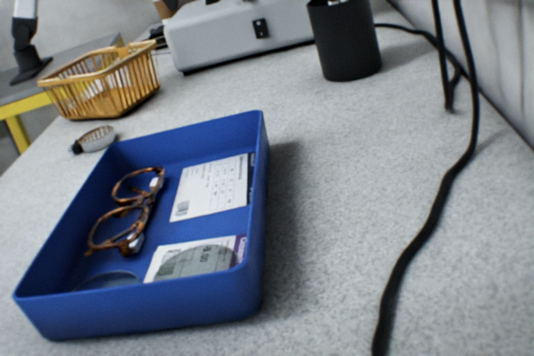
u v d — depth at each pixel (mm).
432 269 309
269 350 289
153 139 543
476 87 411
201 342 310
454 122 472
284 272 351
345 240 363
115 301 314
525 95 406
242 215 426
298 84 690
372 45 635
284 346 288
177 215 455
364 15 619
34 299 321
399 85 591
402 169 426
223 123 529
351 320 292
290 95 661
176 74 917
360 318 291
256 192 377
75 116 814
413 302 289
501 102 477
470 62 401
